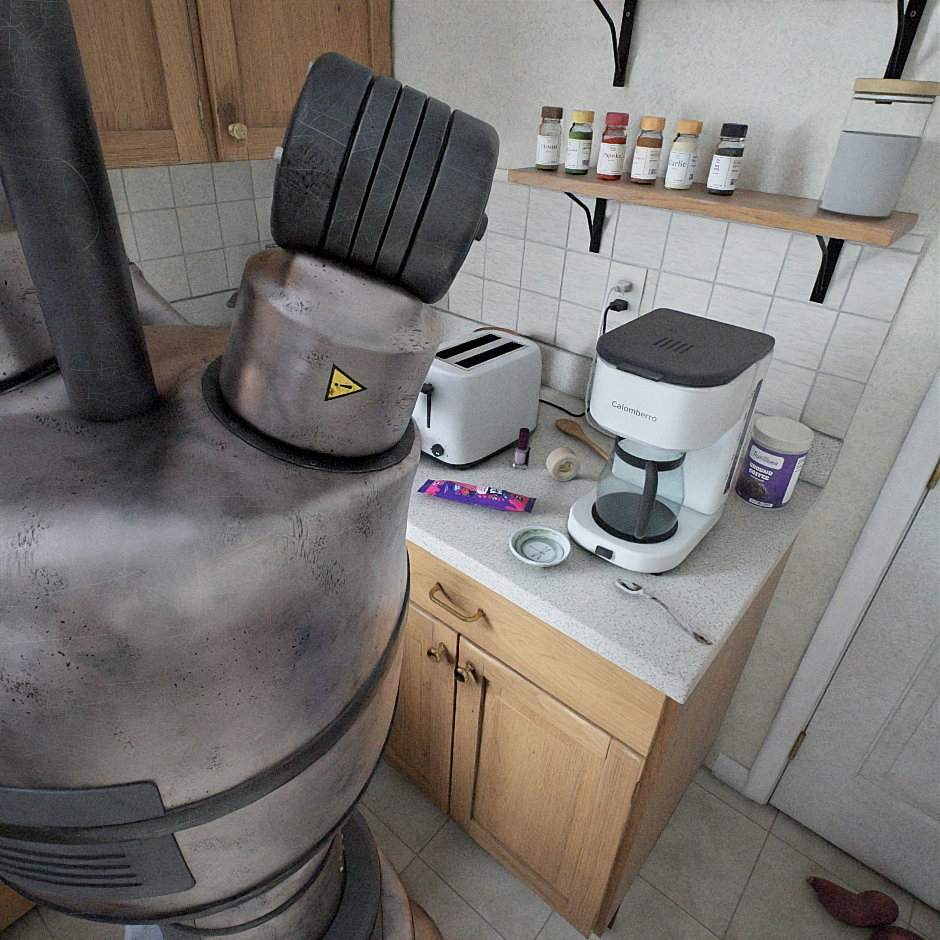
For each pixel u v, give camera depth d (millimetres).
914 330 1044
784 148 1065
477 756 1284
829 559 1281
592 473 1222
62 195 339
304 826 468
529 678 1063
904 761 1343
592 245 1331
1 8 295
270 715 387
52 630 315
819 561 1296
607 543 978
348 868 822
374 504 427
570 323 1453
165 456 376
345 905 786
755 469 1126
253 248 1758
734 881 1469
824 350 1136
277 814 434
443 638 1186
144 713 343
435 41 1411
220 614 344
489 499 1083
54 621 314
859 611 1272
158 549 327
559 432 1355
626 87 1189
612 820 1063
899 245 1008
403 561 528
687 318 983
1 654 316
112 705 335
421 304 395
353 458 429
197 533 337
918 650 1236
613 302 1324
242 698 369
